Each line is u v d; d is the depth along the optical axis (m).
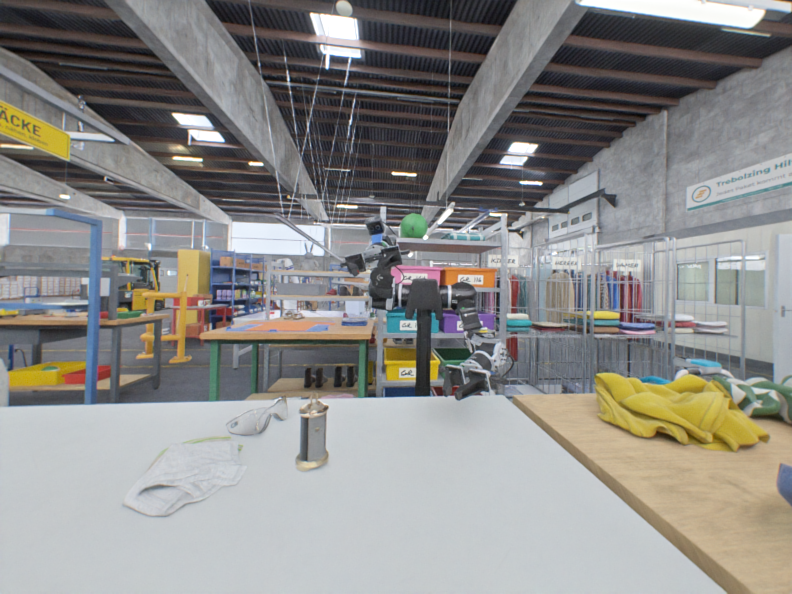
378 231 0.710
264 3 7.335
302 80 11.185
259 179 18.612
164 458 0.432
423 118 12.990
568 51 8.993
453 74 10.429
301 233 7.256
